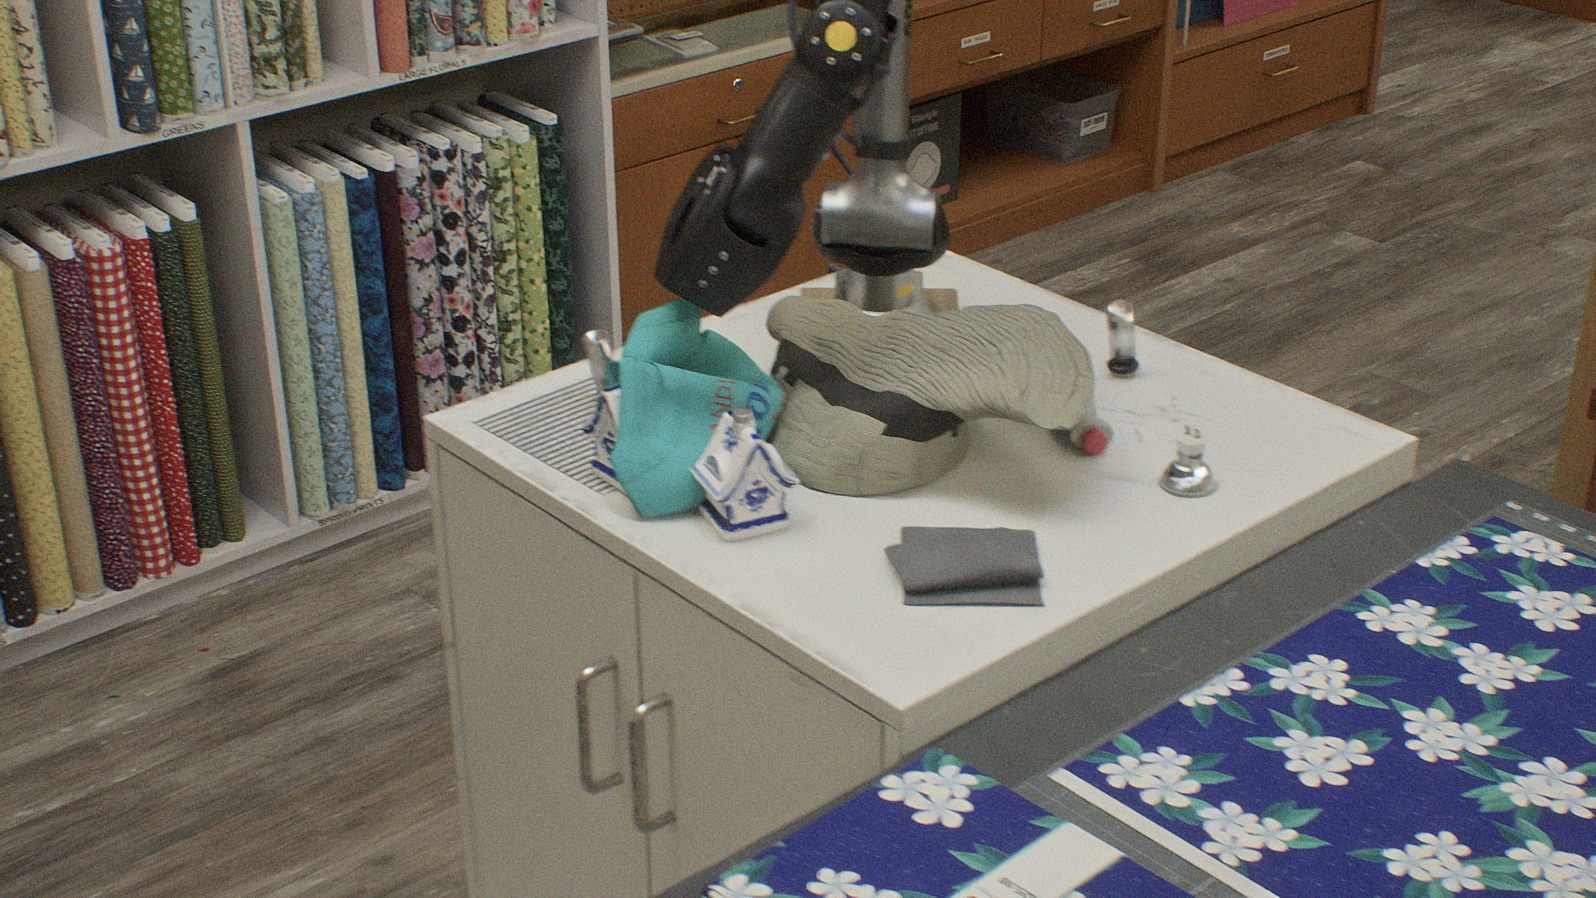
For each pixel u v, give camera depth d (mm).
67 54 3068
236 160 3219
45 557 3218
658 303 4143
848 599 1635
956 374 1759
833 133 1728
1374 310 4457
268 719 3144
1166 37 4897
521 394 1955
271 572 3519
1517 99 5689
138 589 3346
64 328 3124
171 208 3230
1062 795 1464
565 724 1896
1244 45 5126
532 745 1957
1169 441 1869
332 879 2817
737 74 4072
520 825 2029
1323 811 1446
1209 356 2024
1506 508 1822
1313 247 4766
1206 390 1959
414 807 2954
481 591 1938
